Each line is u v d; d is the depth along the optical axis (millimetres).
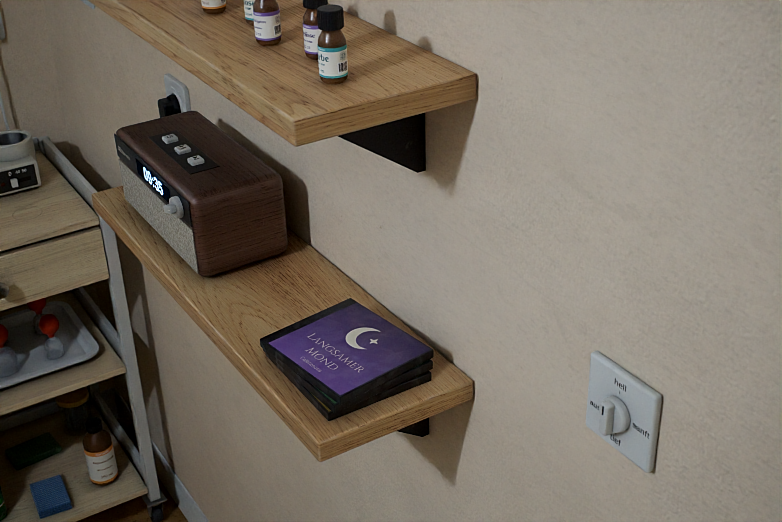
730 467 854
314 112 918
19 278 2015
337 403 1096
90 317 2632
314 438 1083
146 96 1851
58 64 2302
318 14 948
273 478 1855
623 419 926
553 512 1102
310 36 1019
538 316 1023
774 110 716
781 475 808
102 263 2094
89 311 2405
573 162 912
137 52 1824
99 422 2335
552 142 929
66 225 2028
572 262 954
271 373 1180
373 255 1284
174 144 1425
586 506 1046
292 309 1291
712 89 757
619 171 866
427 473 1329
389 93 952
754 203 754
